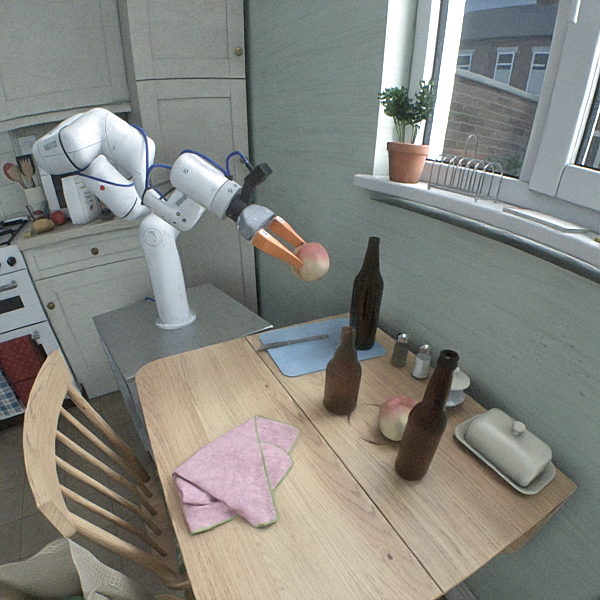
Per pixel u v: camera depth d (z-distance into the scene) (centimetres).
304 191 114.9
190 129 123.0
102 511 56.5
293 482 56.6
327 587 44.0
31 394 53.6
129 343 93.9
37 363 144.4
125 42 103.0
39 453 45.5
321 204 108.7
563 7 37.1
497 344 69.0
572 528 63.8
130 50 97.5
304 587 44.0
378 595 43.2
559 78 42.8
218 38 104.8
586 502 59.6
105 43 106.6
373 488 55.9
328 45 77.2
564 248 46.7
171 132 120.6
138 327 100.9
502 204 61.5
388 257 89.9
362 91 74.8
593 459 56.4
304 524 51.0
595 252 42.8
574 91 41.9
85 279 143.0
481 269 66.4
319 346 87.3
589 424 55.6
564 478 57.3
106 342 94.5
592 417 54.7
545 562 72.1
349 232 101.0
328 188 102.4
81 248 135.0
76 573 50.4
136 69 100.0
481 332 71.7
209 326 101.1
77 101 115.9
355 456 61.0
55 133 59.7
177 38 99.2
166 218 66.6
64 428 167.5
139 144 60.0
